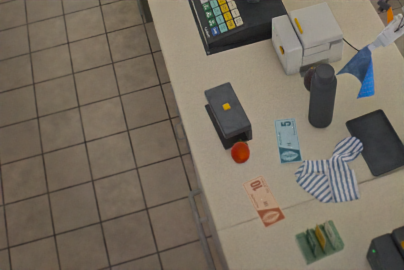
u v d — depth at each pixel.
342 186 1.767
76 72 3.112
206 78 2.011
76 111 2.960
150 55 3.197
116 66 3.145
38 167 2.754
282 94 1.978
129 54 3.197
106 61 3.163
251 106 1.946
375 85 2.009
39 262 2.463
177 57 2.062
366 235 1.678
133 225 2.595
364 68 1.875
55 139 2.854
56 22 3.323
